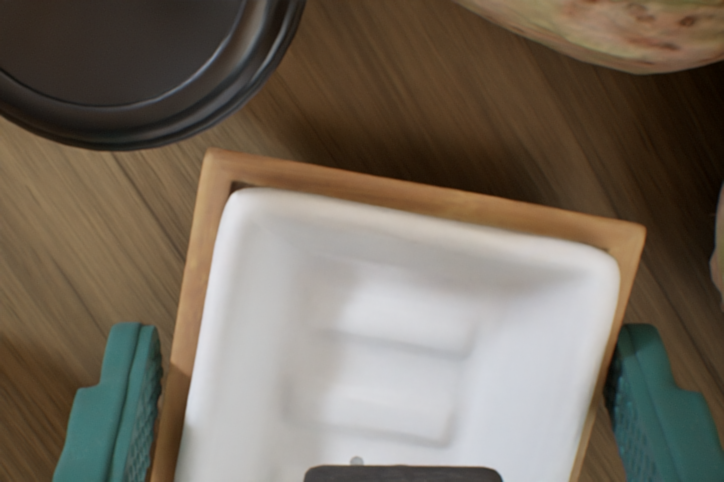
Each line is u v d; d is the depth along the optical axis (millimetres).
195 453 276
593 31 218
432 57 296
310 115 302
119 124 197
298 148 304
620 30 215
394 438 301
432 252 266
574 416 269
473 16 293
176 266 315
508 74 297
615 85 296
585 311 265
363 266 289
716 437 250
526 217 269
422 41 295
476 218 270
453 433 300
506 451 287
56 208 312
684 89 296
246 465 301
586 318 264
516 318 286
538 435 277
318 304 290
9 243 315
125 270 316
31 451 333
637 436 258
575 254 259
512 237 259
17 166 309
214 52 195
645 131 299
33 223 314
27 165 309
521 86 297
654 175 302
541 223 269
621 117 298
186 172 308
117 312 320
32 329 322
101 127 197
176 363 285
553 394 273
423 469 195
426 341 292
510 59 296
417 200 270
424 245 262
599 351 265
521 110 299
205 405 273
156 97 196
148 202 310
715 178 302
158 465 293
